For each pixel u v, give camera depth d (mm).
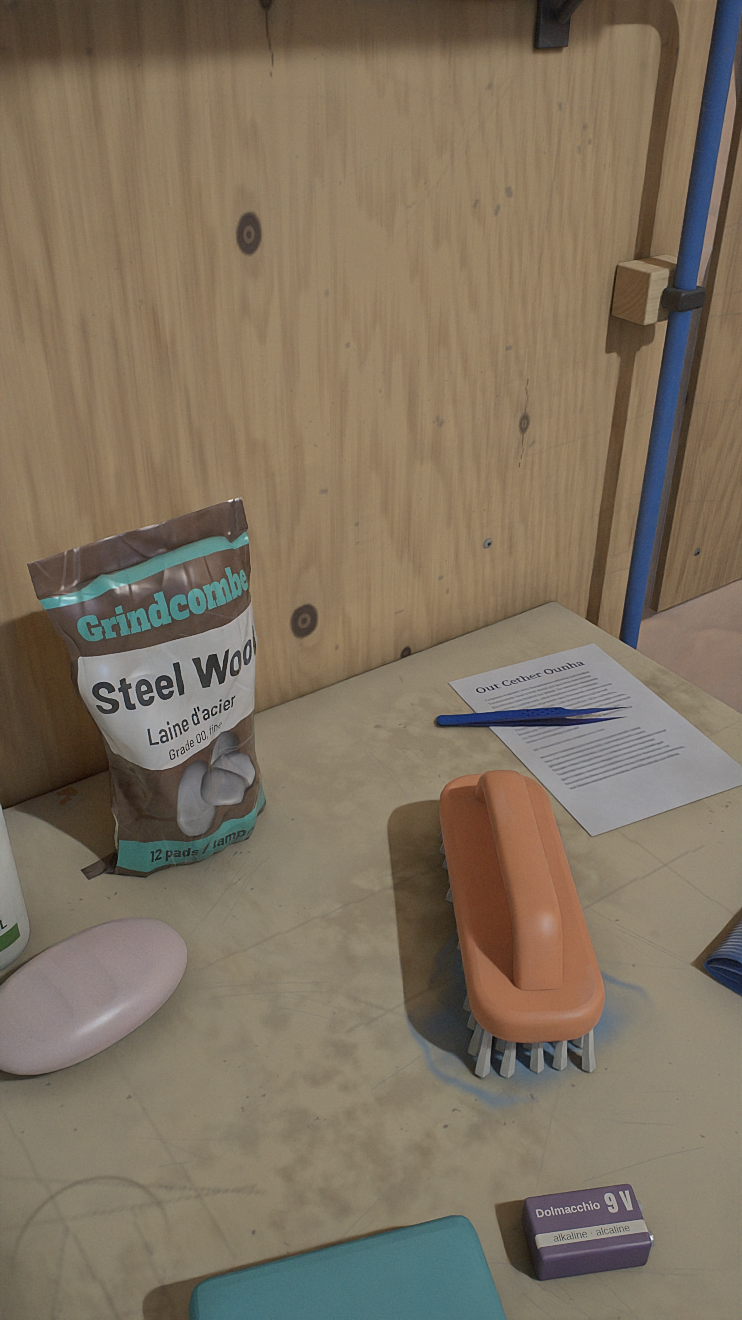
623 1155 470
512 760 700
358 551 733
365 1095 494
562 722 729
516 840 527
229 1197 453
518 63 630
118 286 554
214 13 520
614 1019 529
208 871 613
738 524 986
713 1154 471
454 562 793
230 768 593
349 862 620
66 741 666
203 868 615
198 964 557
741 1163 468
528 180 673
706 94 670
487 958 504
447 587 801
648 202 740
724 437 913
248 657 576
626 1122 484
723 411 896
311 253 609
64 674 643
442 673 784
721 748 712
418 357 687
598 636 828
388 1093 495
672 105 712
